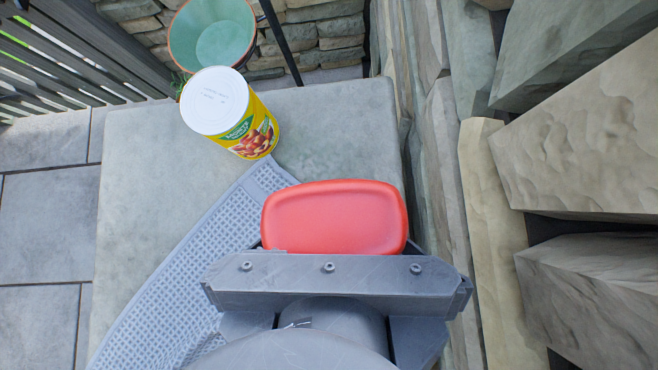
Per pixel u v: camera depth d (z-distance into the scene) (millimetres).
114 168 385
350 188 132
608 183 96
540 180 134
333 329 107
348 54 1095
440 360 311
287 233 133
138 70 1018
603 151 96
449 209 234
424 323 123
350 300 119
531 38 154
